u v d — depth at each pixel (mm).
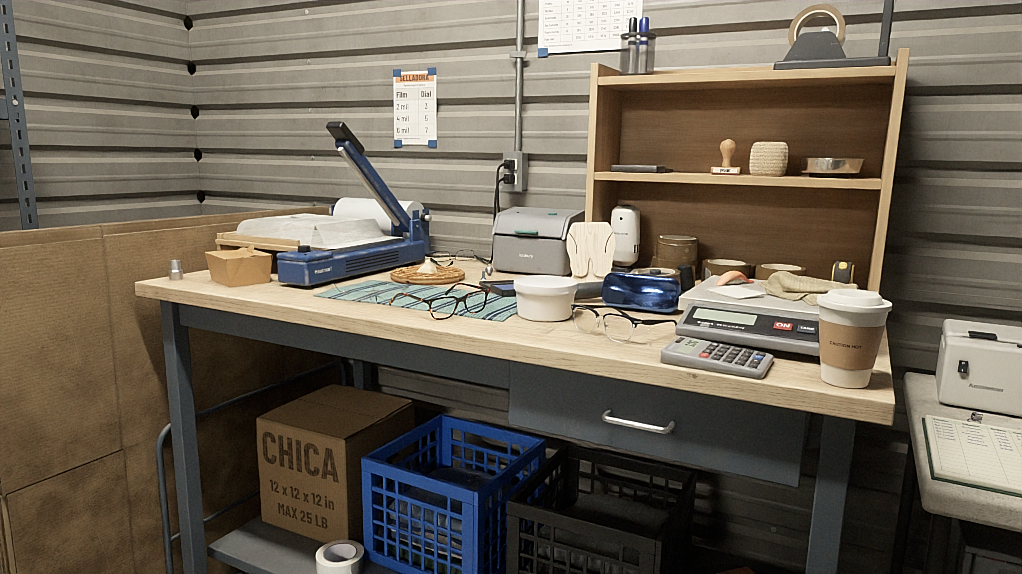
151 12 2270
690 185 1626
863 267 1483
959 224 1425
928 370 1499
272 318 1331
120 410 1562
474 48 1899
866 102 1428
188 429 1591
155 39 2274
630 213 1573
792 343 1001
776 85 1453
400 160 2080
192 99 2424
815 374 949
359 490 1721
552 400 1099
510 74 1841
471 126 1923
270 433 1763
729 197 1589
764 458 956
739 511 1750
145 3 2232
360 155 1594
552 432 1109
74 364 1454
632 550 1400
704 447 994
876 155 1436
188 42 2386
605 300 1335
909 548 1577
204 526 1819
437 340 1154
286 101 2227
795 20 1354
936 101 1423
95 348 1491
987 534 1102
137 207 2284
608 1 1683
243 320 1441
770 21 1528
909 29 1424
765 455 955
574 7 1725
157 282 1515
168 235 1617
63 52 2040
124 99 2205
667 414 1012
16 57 1505
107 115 2159
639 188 1685
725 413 971
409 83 1991
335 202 2228
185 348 1561
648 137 1653
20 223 1969
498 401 2038
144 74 2255
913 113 1430
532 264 1664
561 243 1625
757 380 920
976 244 1433
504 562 1608
